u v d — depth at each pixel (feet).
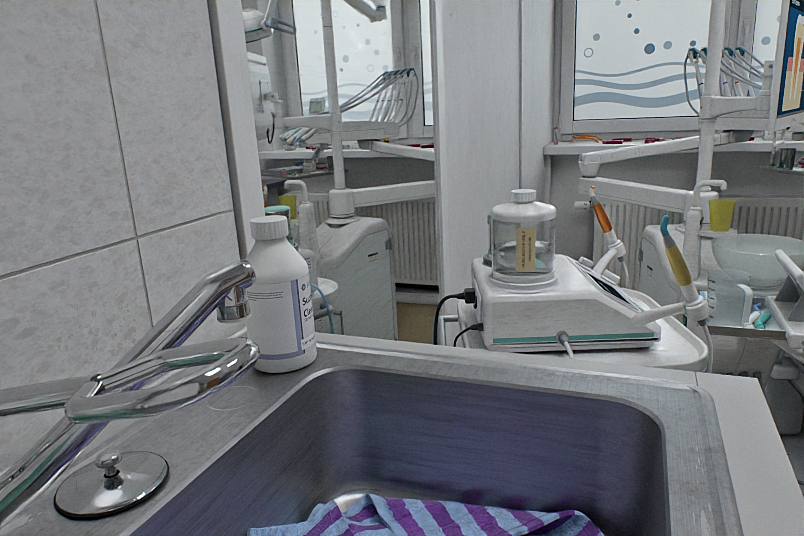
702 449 1.555
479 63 6.112
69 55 1.729
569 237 11.094
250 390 2.019
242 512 1.746
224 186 2.419
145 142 2.018
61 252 1.743
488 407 2.014
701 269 5.872
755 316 4.519
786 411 6.540
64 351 1.771
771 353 5.345
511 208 3.106
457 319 3.902
